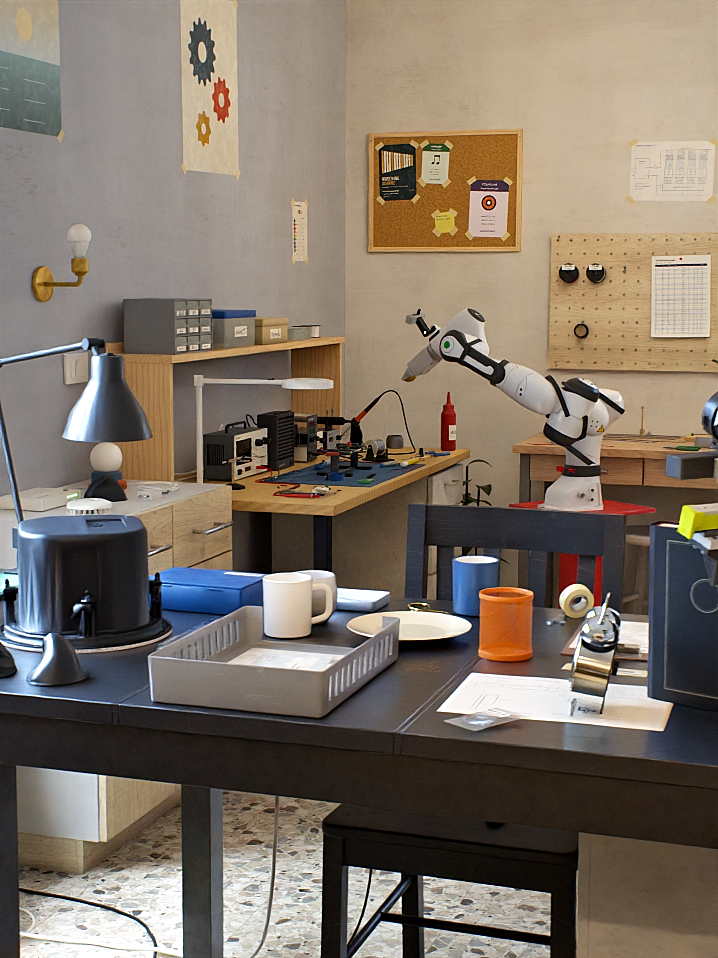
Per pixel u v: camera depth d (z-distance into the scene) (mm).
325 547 4104
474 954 3113
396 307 6031
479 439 5988
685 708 2090
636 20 5608
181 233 4665
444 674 2261
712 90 5553
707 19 5530
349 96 5988
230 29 4937
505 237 5846
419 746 1967
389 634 2288
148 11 4400
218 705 2075
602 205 5727
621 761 1885
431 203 5923
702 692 2081
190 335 4293
